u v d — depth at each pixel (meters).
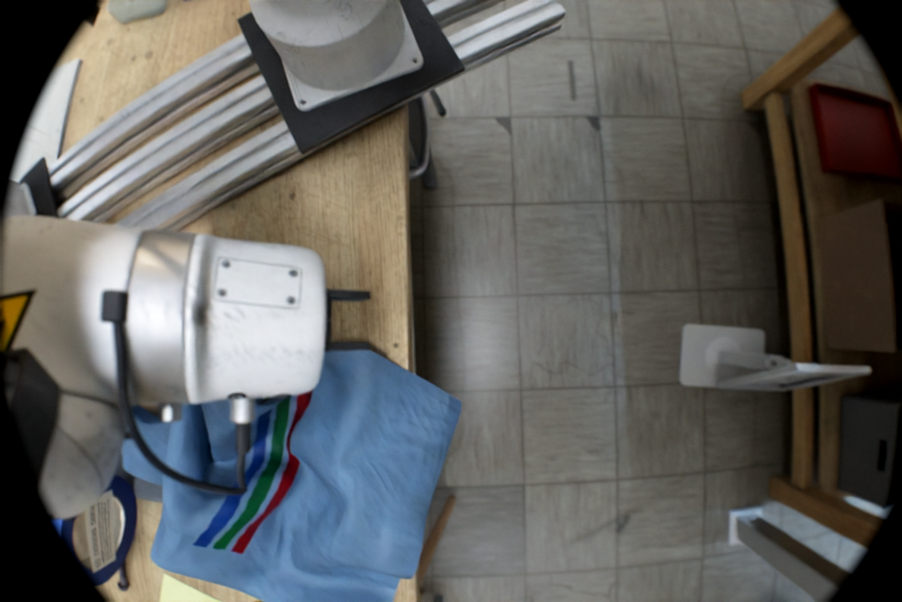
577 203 1.328
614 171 1.335
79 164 0.386
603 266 1.314
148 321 0.139
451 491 1.267
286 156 0.403
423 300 1.307
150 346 0.140
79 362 0.127
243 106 0.388
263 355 0.172
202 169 0.384
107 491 0.348
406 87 0.383
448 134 1.344
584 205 1.328
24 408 0.094
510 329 1.301
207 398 0.168
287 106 0.382
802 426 1.145
